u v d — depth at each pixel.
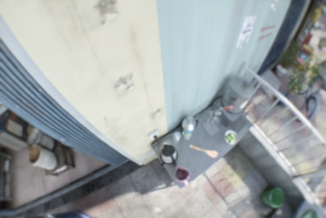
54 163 1.471
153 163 1.837
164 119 1.038
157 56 0.546
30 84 0.434
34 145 1.310
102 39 0.360
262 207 1.197
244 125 1.278
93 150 1.152
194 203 1.432
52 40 0.264
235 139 1.212
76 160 1.884
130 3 0.320
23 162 1.785
